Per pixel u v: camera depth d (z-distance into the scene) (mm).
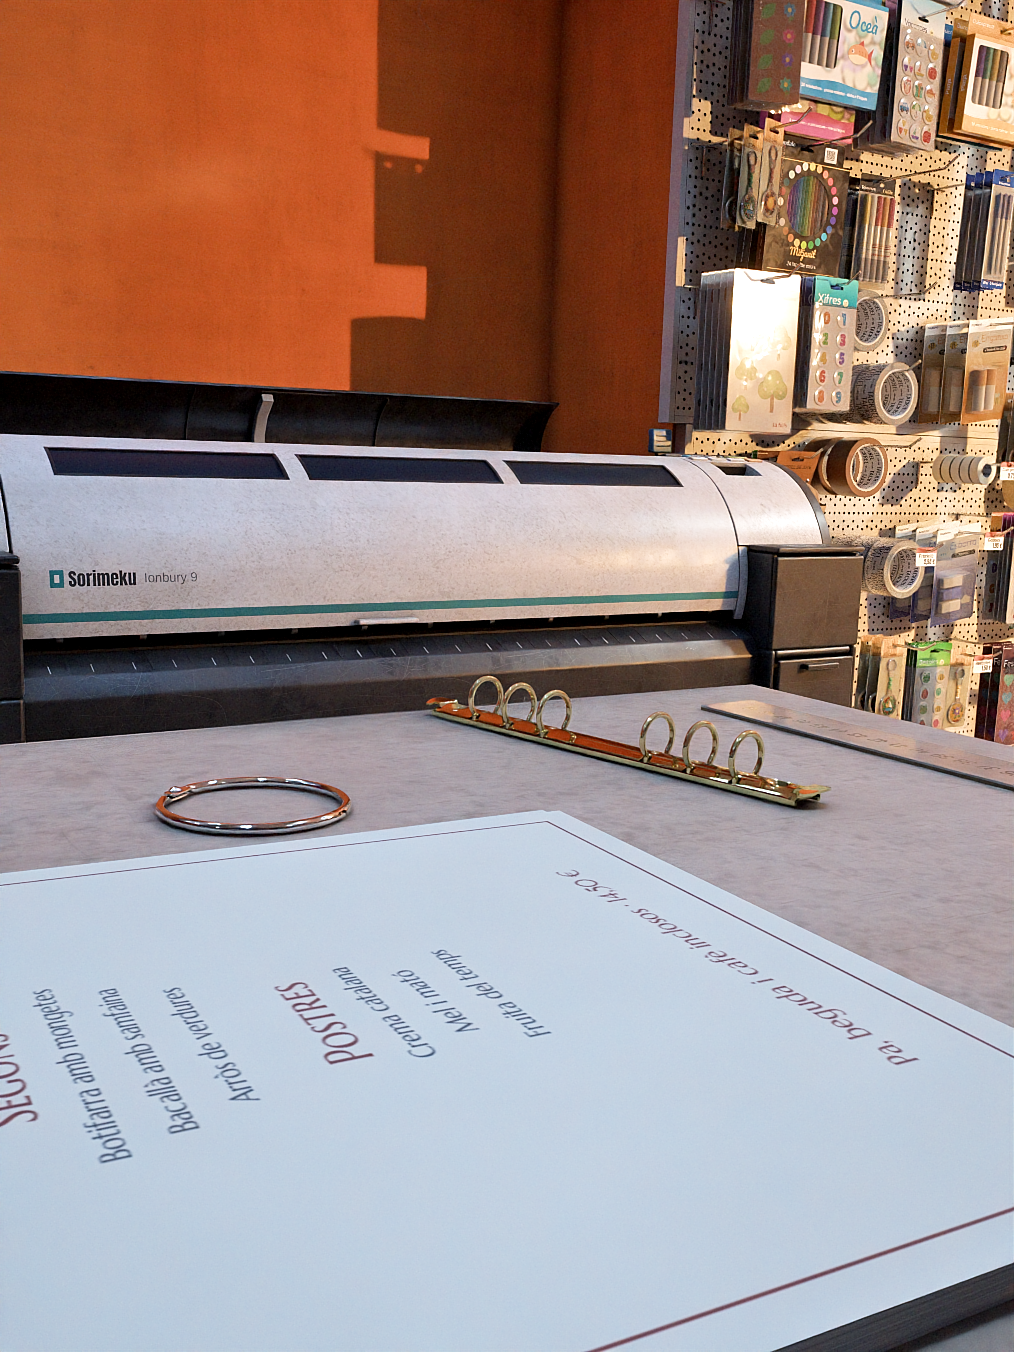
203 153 2209
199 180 2213
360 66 2324
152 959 259
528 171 2526
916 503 2596
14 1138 191
